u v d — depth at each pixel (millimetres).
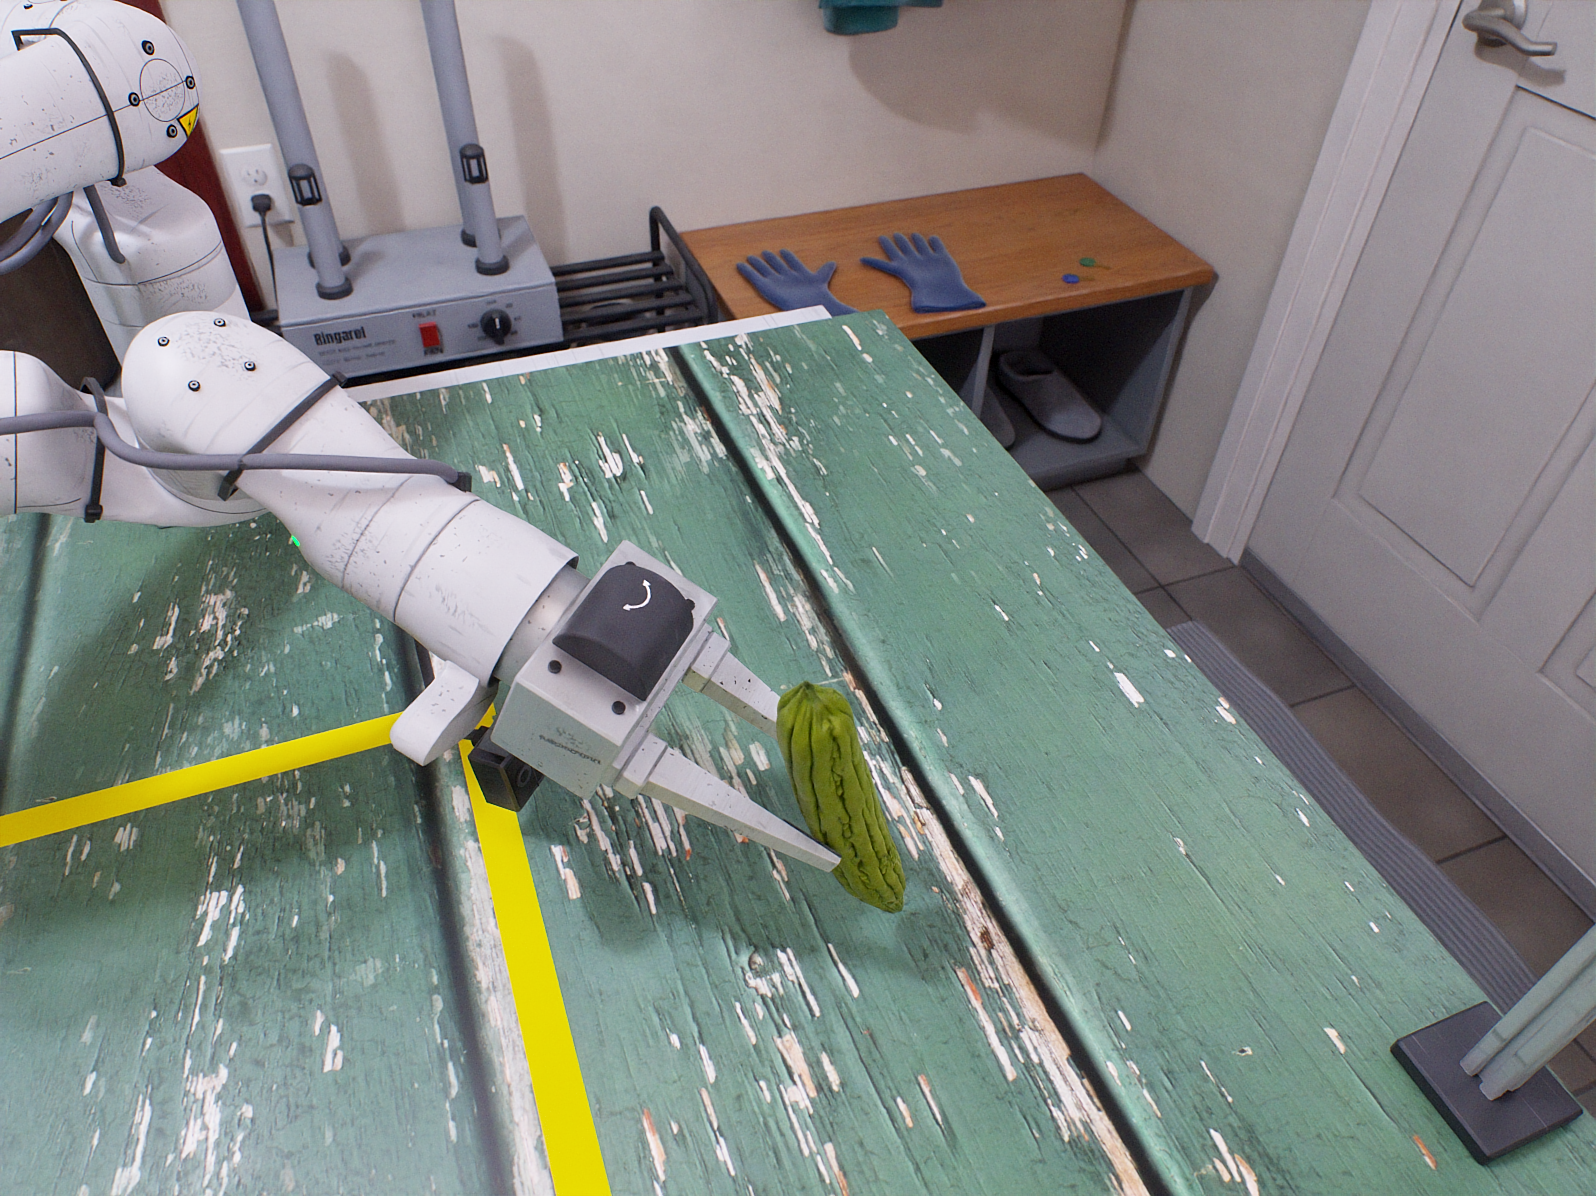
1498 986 1384
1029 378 2131
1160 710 717
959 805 659
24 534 822
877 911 607
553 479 883
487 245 1504
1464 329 1445
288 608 770
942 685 729
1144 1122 528
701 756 683
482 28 1569
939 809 657
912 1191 503
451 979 573
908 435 936
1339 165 1542
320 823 642
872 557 821
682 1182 504
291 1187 500
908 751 689
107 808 646
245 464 459
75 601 771
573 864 625
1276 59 1625
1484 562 1501
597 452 910
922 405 970
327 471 478
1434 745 1647
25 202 610
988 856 634
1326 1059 551
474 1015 560
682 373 1000
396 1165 507
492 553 485
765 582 799
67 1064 538
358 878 616
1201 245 1867
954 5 1796
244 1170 504
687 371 1002
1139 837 645
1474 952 1417
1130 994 575
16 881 610
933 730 701
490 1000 566
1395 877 1497
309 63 1520
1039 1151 517
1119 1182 508
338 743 684
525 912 602
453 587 479
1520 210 1337
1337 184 1562
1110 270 1802
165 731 689
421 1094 531
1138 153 1963
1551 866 1506
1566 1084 1308
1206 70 1762
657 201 1830
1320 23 1538
